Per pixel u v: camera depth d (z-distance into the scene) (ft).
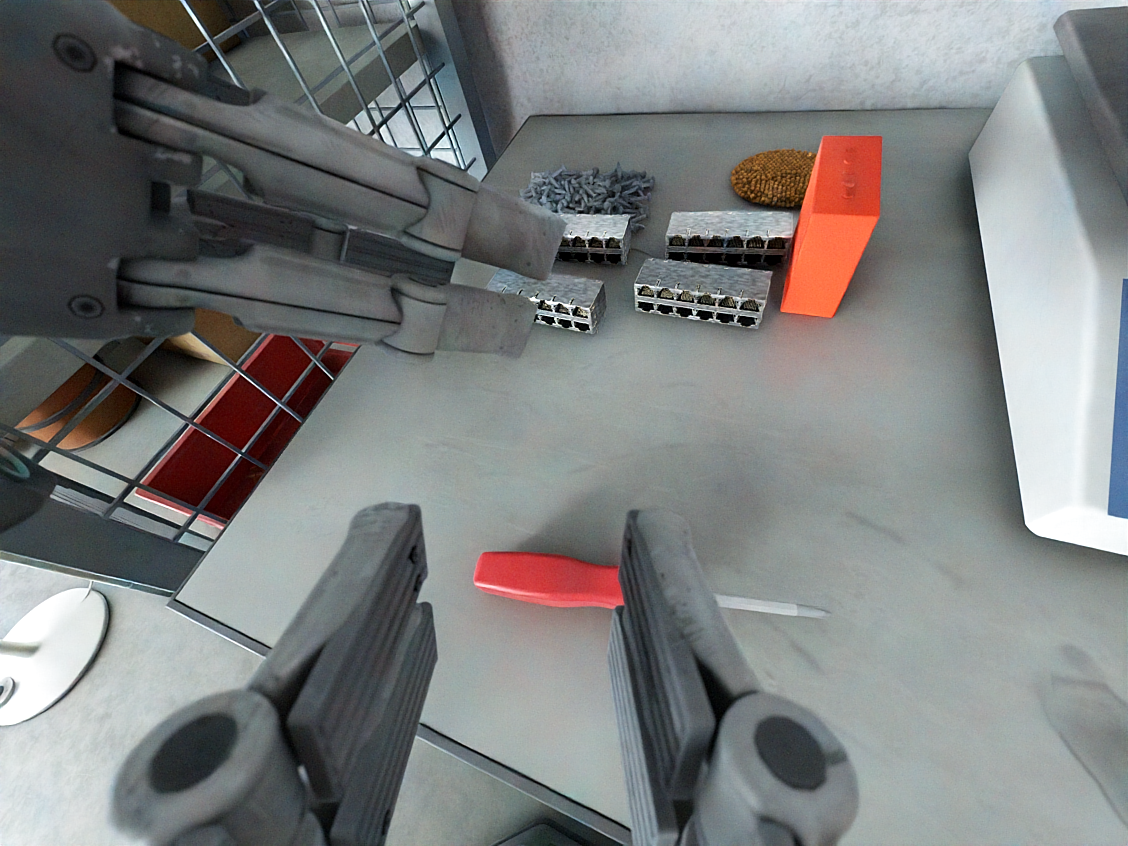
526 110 1.791
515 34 1.582
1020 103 0.937
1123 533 0.588
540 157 1.596
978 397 0.838
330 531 0.917
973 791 0.561
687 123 1.551
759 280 0.958
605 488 0.866
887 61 1.316
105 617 3.985
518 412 1.000
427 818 2.861
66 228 0.234
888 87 1.363
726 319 1.020
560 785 0.633
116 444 2.549
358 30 1.569
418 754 3.057
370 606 0.238
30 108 0.208
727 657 0.220
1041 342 0.715
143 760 0.166
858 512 0.763
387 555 0.270
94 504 2.369
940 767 0.577
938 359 0.895
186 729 0.174
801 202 1.199
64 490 2.461
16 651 3.700
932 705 0.612
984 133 1.071
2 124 0.205
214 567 0.918
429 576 0.830
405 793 2.951
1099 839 0.522
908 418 0.839
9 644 3.663
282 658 0.208
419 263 0.599
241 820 0.165
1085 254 0.670
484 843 2.748
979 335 0.909
